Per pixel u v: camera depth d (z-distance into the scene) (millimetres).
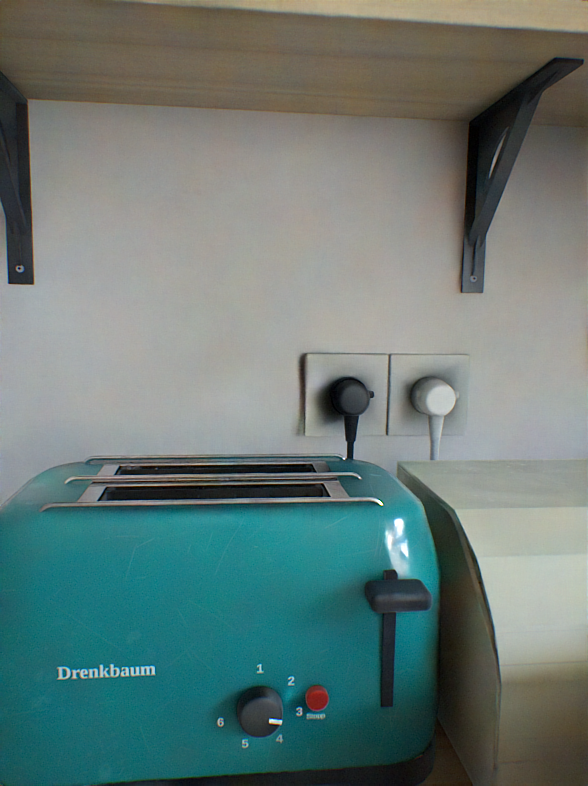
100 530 359
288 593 367
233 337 611
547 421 658
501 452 657
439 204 617
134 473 477
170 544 363
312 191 602
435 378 619
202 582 362
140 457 489
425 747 402
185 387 612
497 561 396
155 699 365
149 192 586
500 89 520
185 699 367
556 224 633
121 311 597
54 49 453
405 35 421
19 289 584
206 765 374
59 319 591
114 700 362
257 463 487
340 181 604
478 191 610
